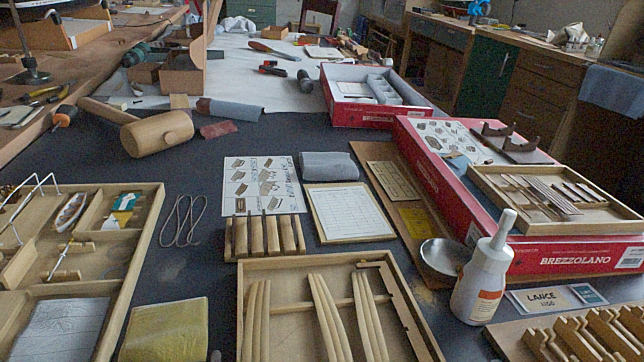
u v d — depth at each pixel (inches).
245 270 16.16
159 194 19.59
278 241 17.54
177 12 84.63
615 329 13.80
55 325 12.82
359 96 39.80
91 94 34.58
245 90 39.44
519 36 84.59
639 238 17.34
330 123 33.05
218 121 31.30
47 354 11.93
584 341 13.27
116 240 17.18
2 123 25.50
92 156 24.26
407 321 13.99
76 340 12.48
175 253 16.99
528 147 24.81
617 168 79.80
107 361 11.88
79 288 14.21
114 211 18.46
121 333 13.18
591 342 13.30
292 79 44.69
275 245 17.23
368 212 20.81
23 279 14.71
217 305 14.63
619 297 16.83
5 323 12.58
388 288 15.40
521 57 79.97
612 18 83.51
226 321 14.01
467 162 23.15
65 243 16.05
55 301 13.60
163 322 13.35
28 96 29.76
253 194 21.83
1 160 22.53
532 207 18.60
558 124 70.84
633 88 54.19
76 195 19.27
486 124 26.38
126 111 31.59
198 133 28.83
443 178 21.25
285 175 24.13
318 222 19.67
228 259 16.67
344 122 32.12
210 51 49.77
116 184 20.04
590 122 71.84
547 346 13.24
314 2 95.67
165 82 35.10
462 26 102.53
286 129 30.99
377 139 30.74
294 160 26.16
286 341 13.30
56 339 12.43
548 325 14.60
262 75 45.32
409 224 20.23
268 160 25.78
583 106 69.54
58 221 17.54
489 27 106.88
